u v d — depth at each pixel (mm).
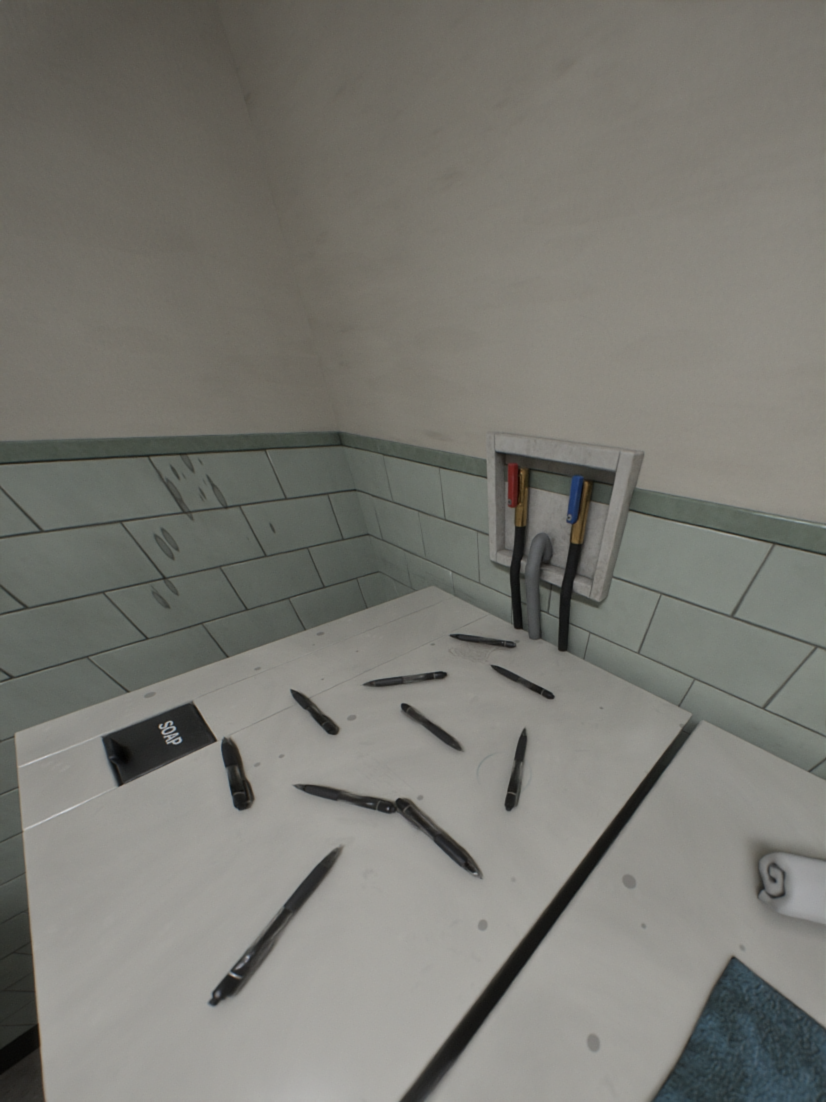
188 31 423
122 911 286
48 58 377
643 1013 251
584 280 336
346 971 262
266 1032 236
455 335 453
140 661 697
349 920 287
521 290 375
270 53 416
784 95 220
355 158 416
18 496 500
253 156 499
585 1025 245
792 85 217
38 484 507
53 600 574
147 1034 233
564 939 283
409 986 257
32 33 366
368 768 402
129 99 418
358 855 327
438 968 266
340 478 789
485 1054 233
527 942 386
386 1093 218
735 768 423
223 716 454
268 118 463
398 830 347
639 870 327
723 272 276
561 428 427
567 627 562
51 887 297
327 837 339
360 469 764
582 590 509
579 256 328
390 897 301
